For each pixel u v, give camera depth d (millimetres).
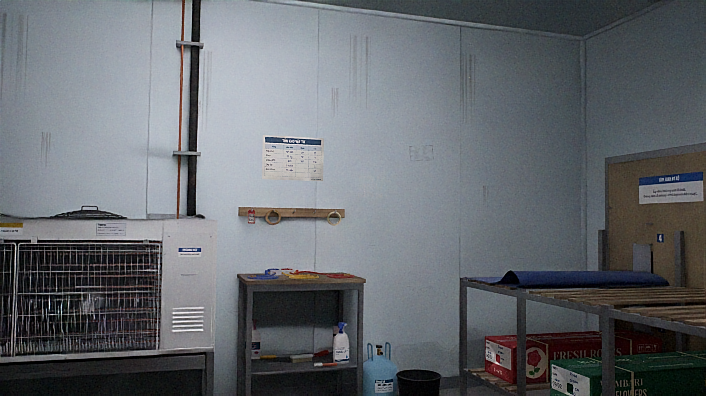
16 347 3030
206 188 3842
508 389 3033
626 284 3216
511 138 4526
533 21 4403
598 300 2524
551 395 2799
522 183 4538
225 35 3919
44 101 3582
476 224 4407
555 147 4639
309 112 4066
